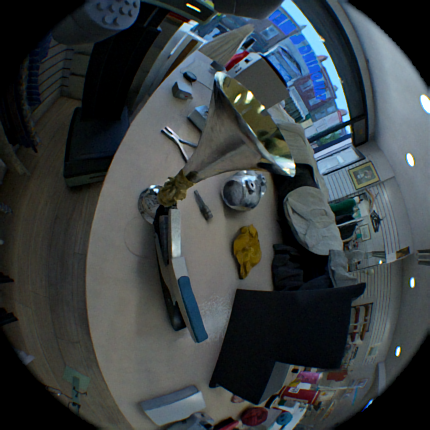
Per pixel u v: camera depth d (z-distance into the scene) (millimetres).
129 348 103
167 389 93
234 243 274
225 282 245
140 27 173
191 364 142
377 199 1546
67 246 521
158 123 239
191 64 443
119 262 143
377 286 1450
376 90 565
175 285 135
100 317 99
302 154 464
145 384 81
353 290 102
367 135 1551
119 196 164
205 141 84
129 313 127
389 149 1066
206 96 408
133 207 175
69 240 541
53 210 487
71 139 450
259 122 104
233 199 317
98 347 76
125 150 182
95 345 75
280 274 338
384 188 1409
